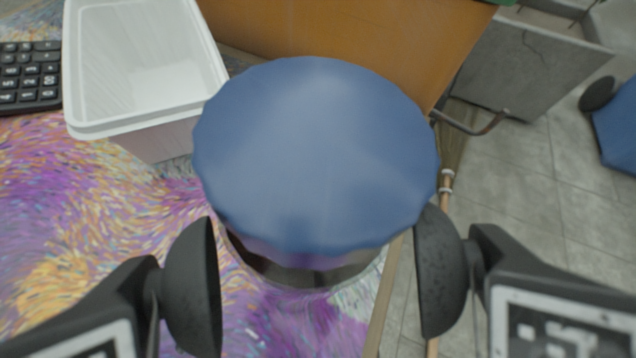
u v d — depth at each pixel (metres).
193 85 0.303
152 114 0.179
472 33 0.235
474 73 1.211
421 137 0.067
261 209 0.052
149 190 0.230
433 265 0.059
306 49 0.312
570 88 1.109
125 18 0.266
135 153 0.217
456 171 1.078
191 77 0.310
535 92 1.175
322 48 0.303
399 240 0.230
